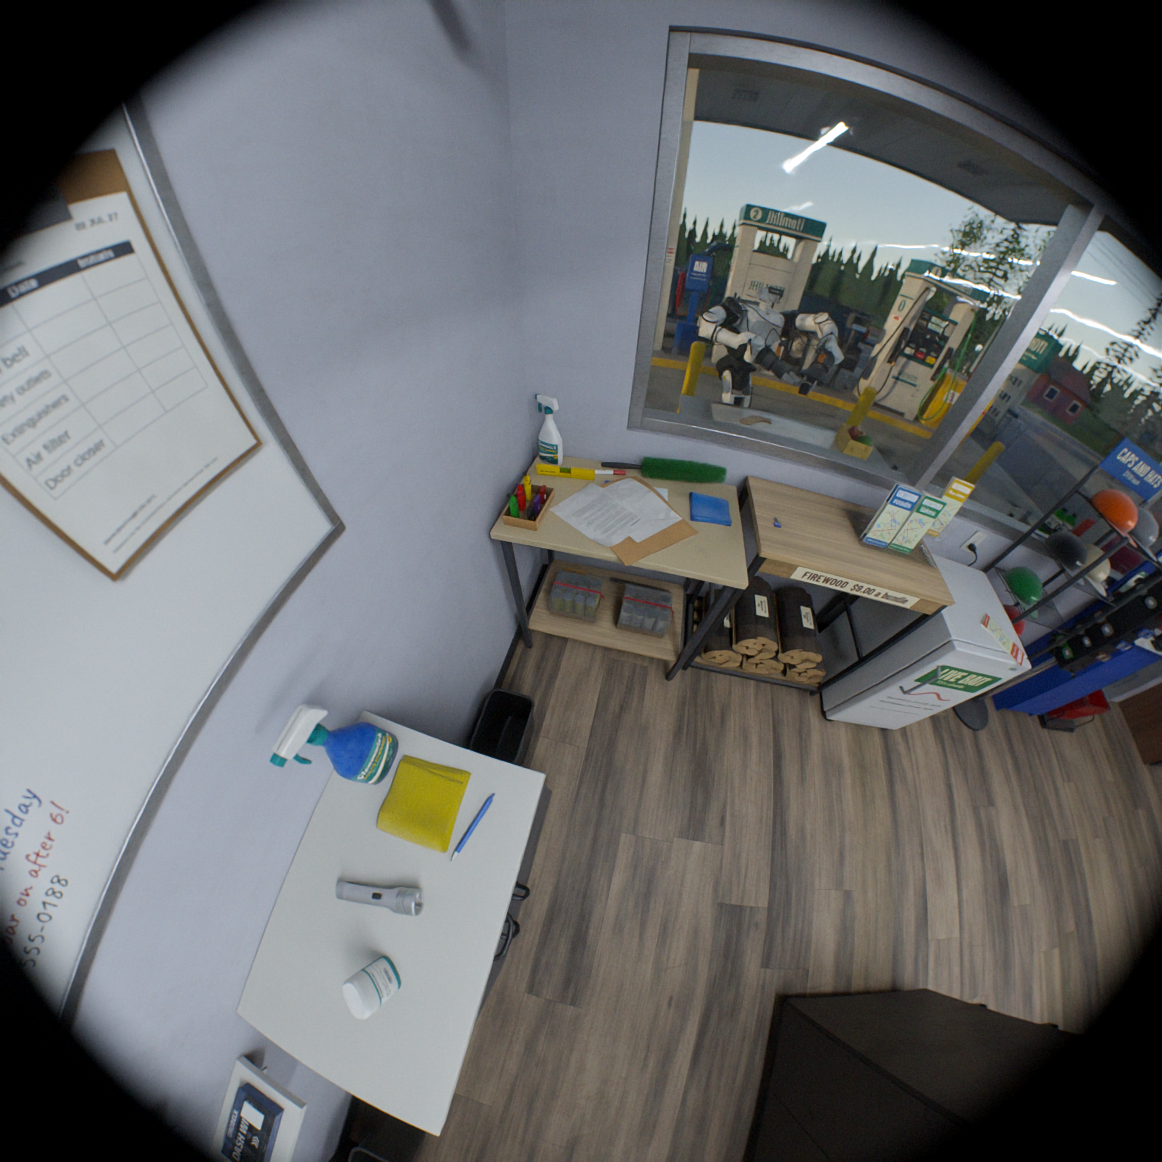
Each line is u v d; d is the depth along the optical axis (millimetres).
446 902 443
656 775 1365
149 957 173
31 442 97
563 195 628
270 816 410
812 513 1048
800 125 2798
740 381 1727
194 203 142
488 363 832
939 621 899
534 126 492
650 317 870
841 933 911
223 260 199
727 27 245
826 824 1193
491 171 525
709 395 3941
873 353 3866
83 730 160
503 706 1410
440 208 454
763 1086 590
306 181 229
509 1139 503
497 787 564
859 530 1008
